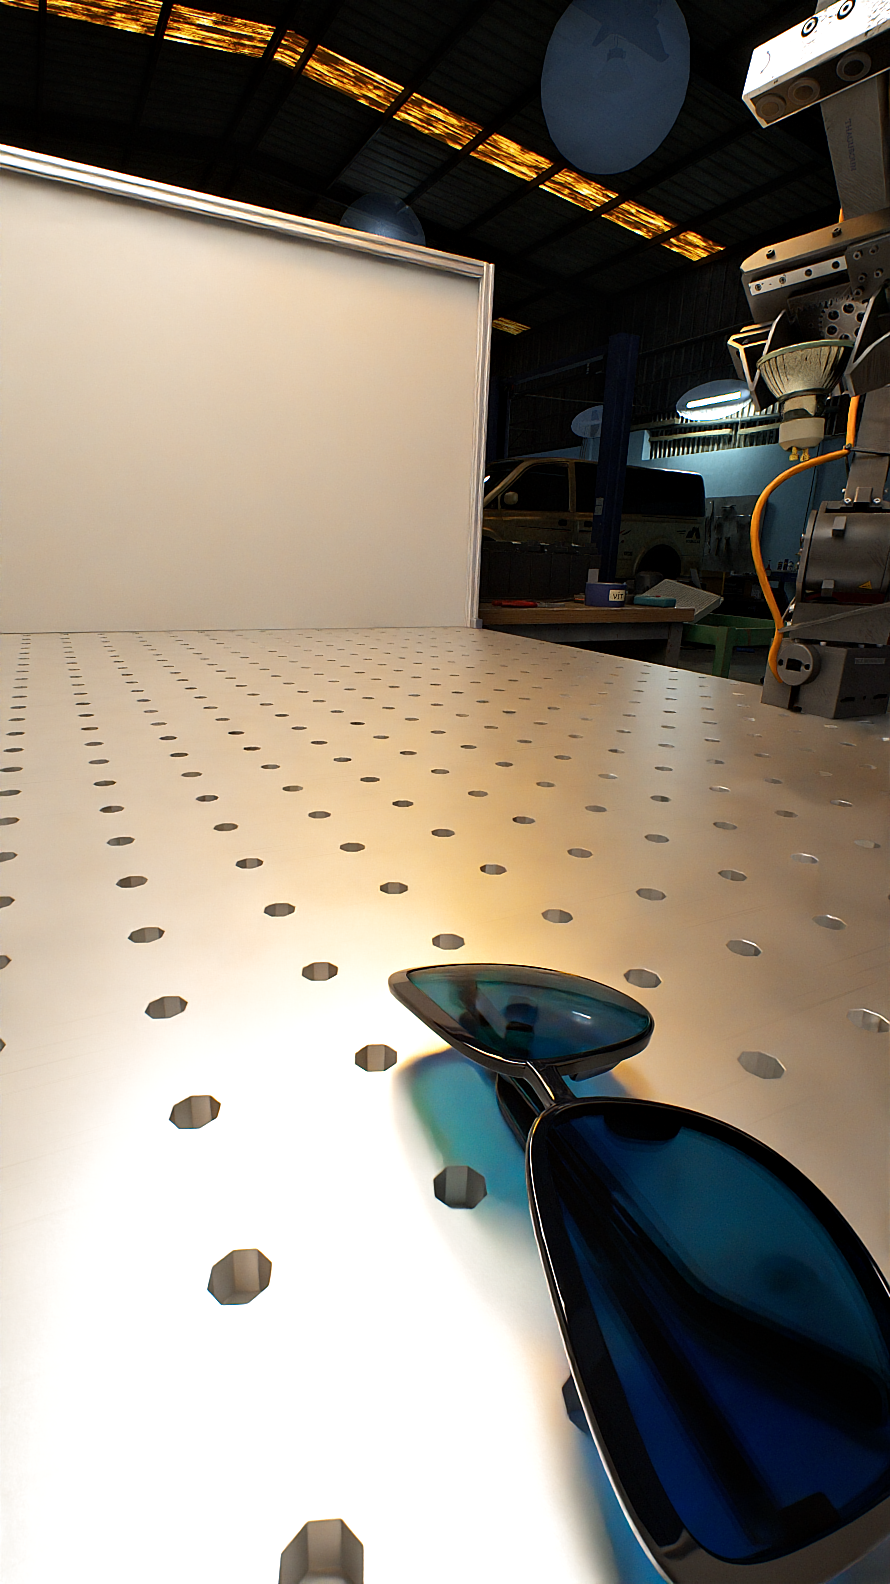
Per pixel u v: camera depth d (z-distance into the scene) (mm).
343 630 1307
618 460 9603
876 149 381
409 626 1397
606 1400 105
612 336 9215
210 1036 218
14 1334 135
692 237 12571
